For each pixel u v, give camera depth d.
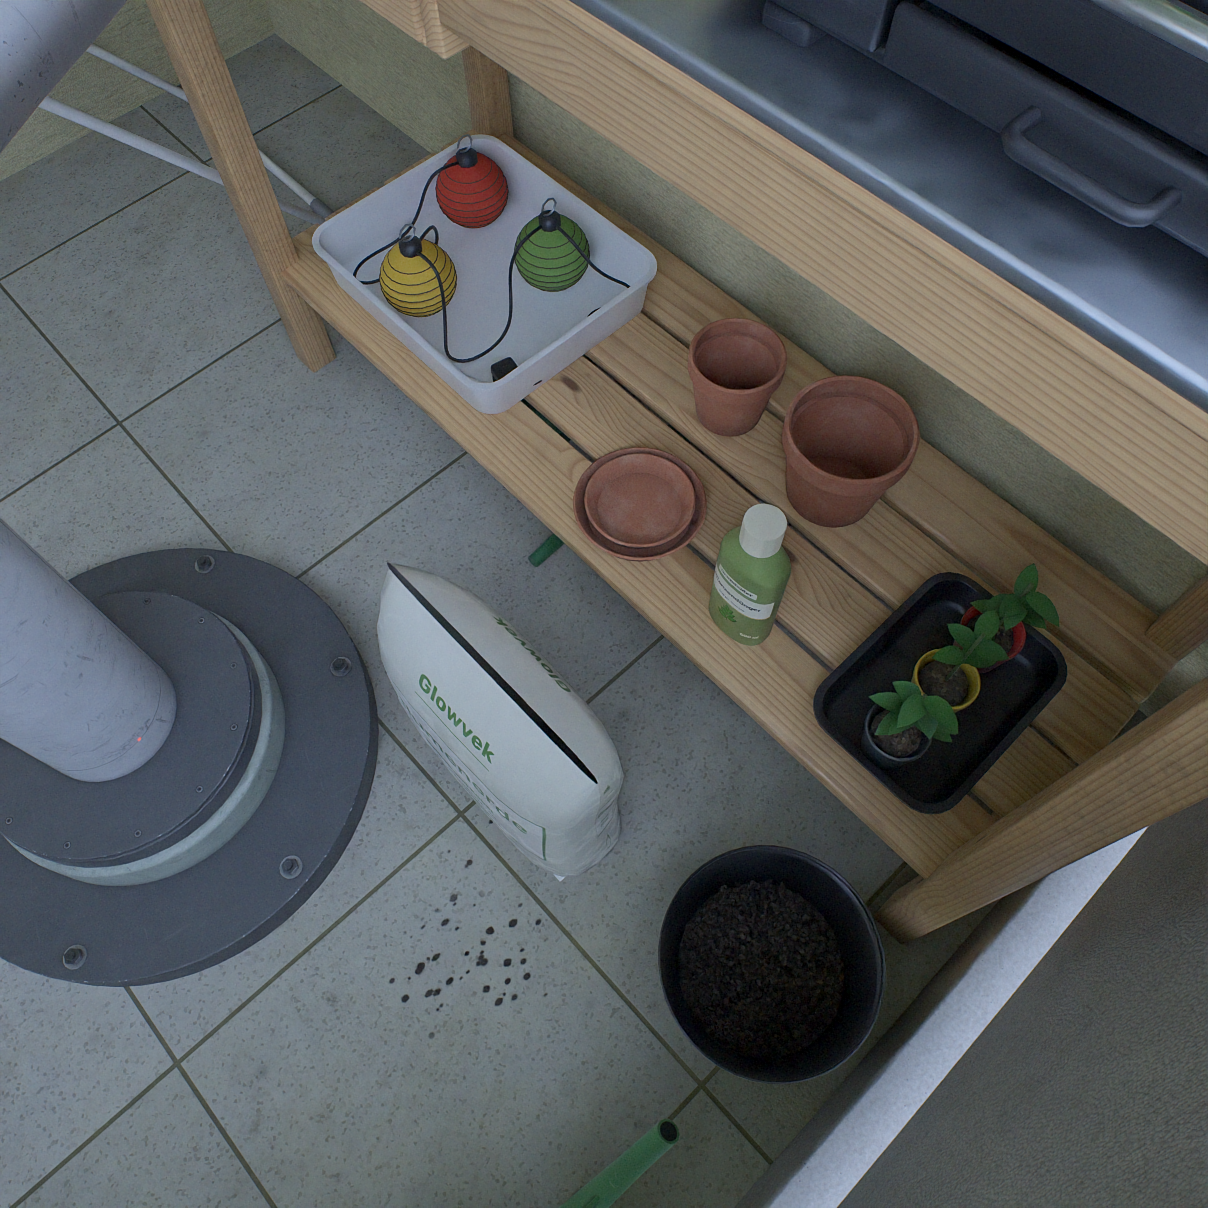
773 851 0.972
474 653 1.113
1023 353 0.427
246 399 1.433
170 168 1.667
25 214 1.622
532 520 1.330
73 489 1.366
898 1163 0.771
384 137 1.692
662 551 1.071
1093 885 0.982
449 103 1.517
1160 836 0.890
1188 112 0.319
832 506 1.033
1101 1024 0.644
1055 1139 0.561
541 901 1.101
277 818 1.101
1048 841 0.677
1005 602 0.893
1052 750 0.967
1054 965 0.849
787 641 1.026
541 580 1.288
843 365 1.205
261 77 1.775
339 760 1.131
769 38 0.440
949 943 1.073
